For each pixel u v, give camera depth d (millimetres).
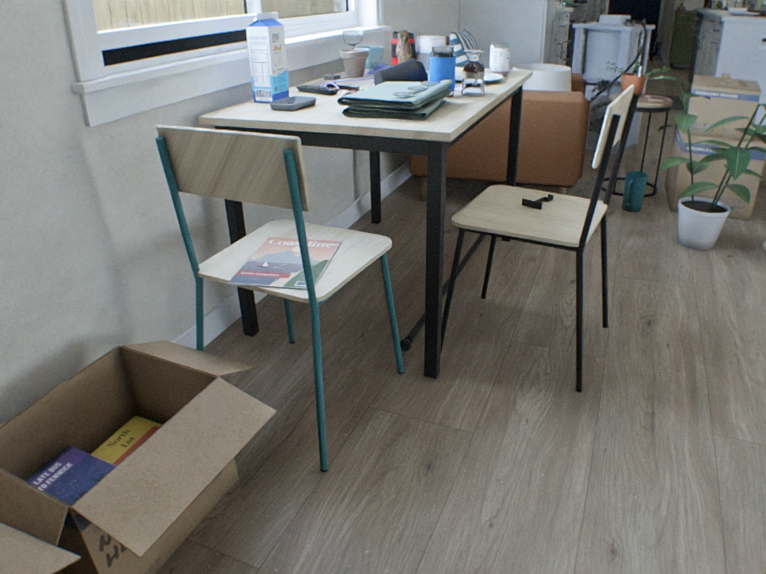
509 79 2140
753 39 4196
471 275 2364
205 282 1908
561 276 2339
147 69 1481
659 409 1596
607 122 1357
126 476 1014
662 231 2739
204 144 1204
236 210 1779
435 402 1657
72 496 1116
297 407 1650
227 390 1241
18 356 1292
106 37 1383
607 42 3784
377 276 2375
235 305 2065
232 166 1201
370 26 2791
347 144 1543
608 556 1182
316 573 1170
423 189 3141
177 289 1784
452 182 3458
